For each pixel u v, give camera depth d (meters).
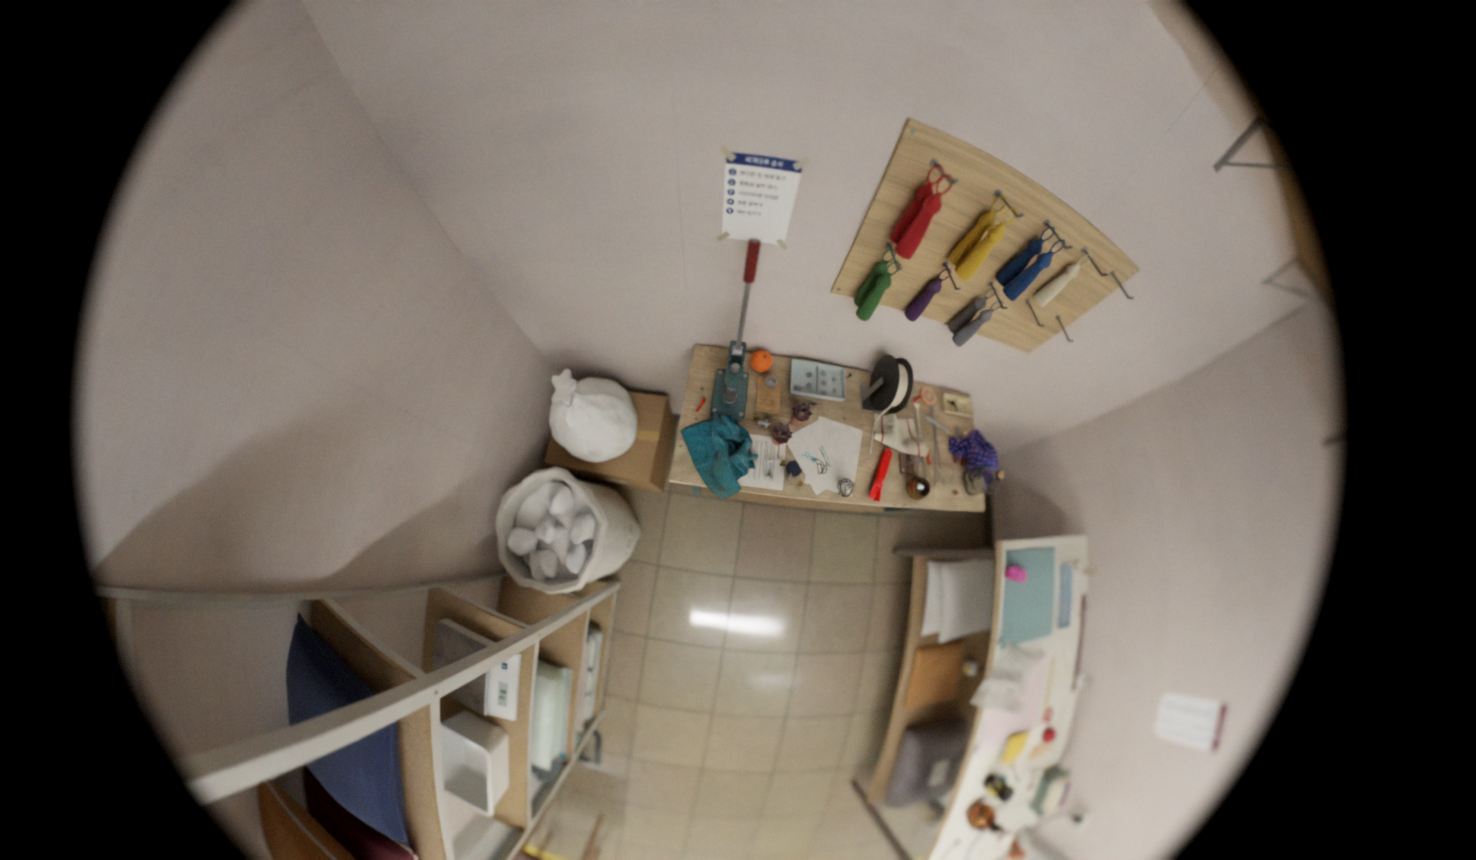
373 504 0.493
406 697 0.219
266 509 0.210
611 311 0.934
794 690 1.282
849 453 0.908
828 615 1.445
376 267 0.416
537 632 0.646
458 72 0.222
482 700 0.495
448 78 0.225
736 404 0.941
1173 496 0.378
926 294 0.594
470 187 0.471
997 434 1.309
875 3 0.139
